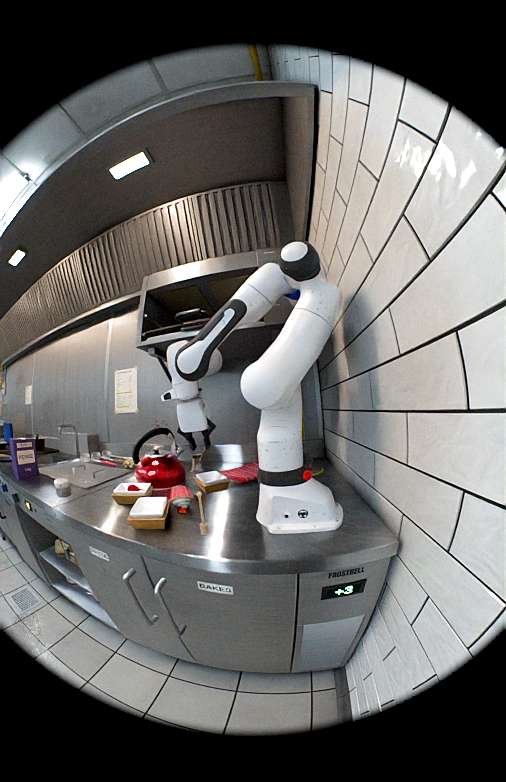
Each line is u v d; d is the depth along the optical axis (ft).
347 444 2.201
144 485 1.966
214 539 1.221
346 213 1.230
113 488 2.075
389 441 1.225
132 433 3.955
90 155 0.686
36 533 1.657
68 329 4.527
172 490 1.726
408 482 0.941
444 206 0.345
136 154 1.513
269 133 1.571
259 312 1.800
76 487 1.873
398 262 0.834
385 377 1.256
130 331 4.198
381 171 0.576
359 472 1.793
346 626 0.848
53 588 1.491
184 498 1.674
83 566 1.170
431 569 0.507
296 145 1.366
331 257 1.926
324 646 0.822
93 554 1.161
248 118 1.246
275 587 0.965
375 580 0.885
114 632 1.211
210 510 1.705
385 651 0.389
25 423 4.699
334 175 1.109
